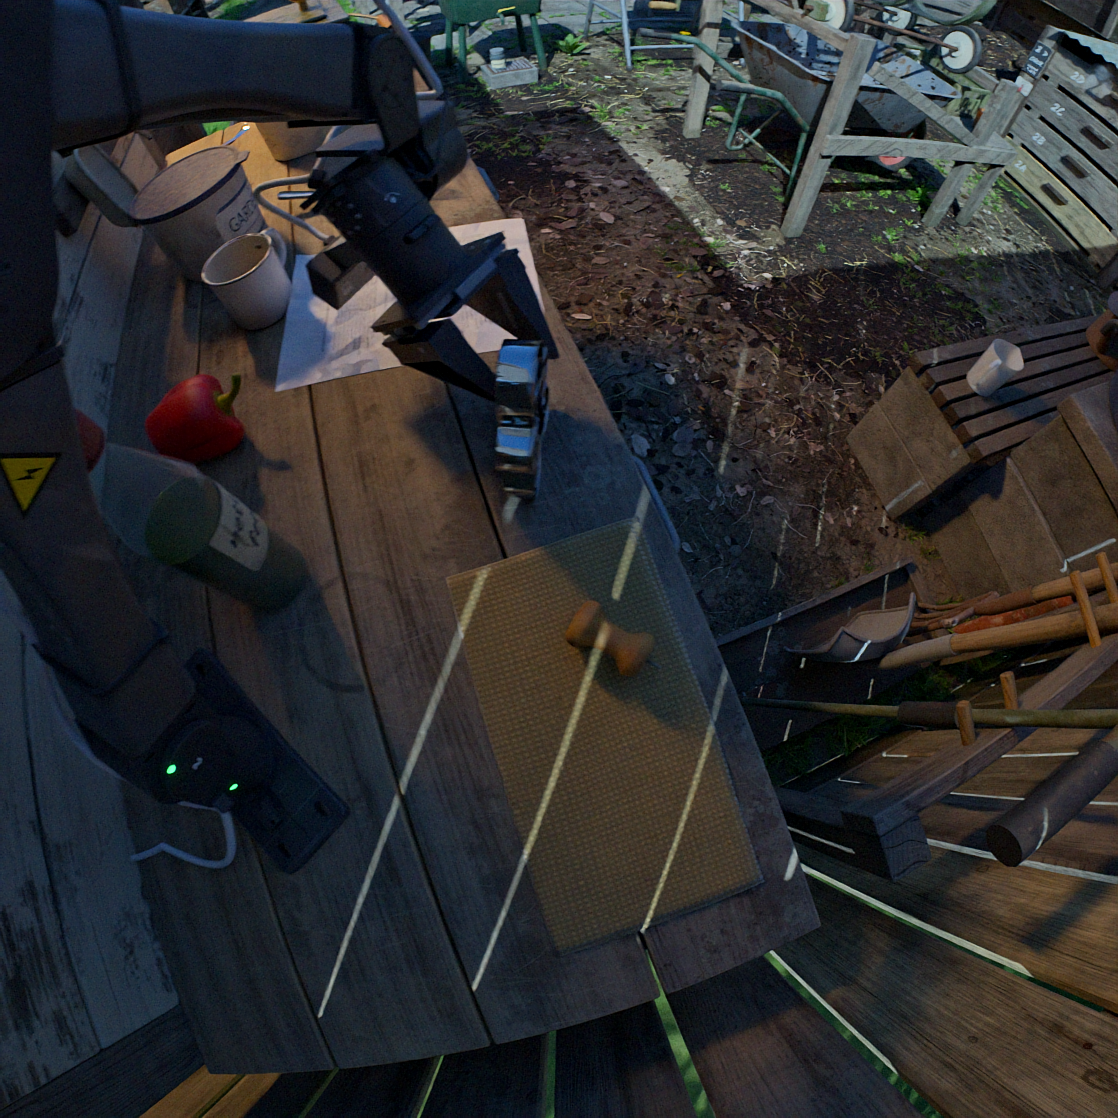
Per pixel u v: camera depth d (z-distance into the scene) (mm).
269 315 498
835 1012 298
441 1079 361
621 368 1464
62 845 270
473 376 365
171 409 398
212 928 318
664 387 1435
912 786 366
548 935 318
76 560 161
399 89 232
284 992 302
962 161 1387
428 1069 385
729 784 346
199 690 374
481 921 323
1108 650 373
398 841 344
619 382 1449
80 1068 179
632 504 424
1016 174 1828
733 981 406
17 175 86
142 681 211
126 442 474
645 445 1365
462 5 1785
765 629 1157
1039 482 852
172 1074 240
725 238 1667
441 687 381
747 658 1137
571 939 314
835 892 495
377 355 487
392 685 383
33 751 280
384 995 303
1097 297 1619
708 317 1527
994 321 1534
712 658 380
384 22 548
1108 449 650
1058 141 1493
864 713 602
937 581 1214
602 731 364
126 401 494
